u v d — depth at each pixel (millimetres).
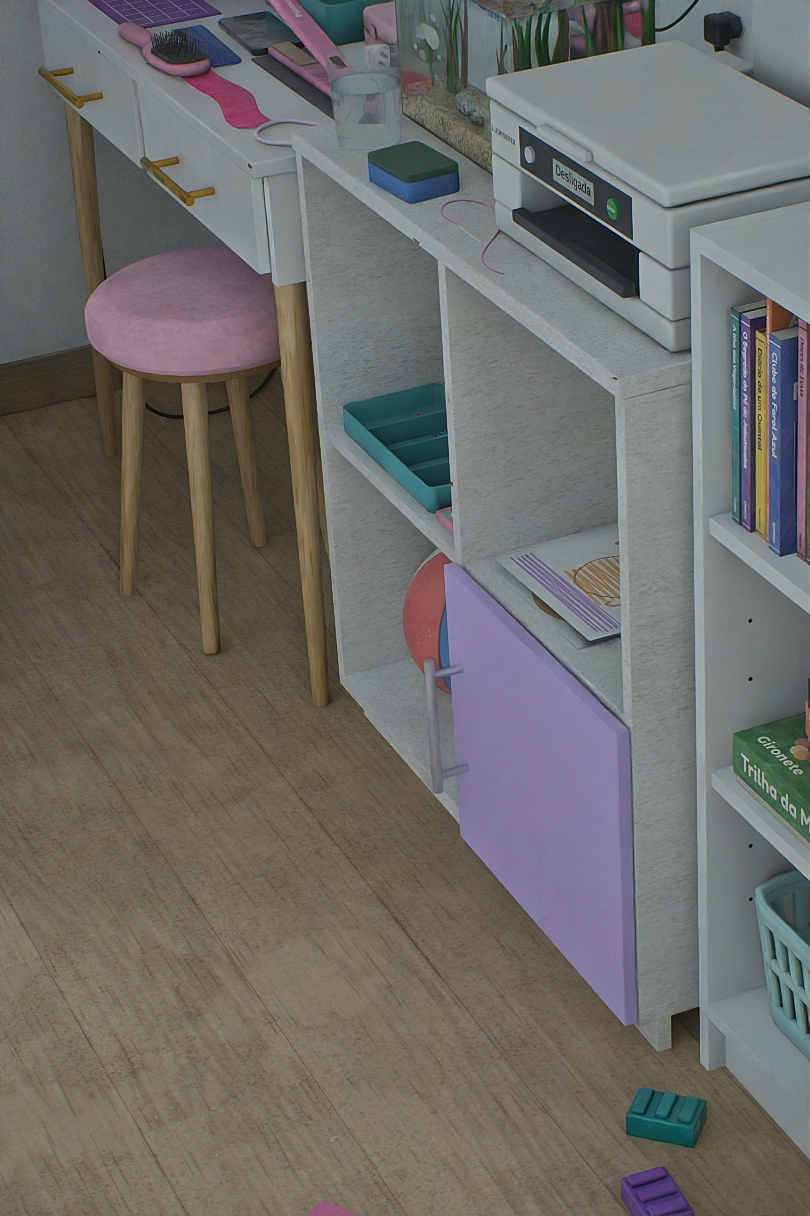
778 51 2742
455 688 3070
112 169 4313
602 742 2719
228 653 3692
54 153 4263
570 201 2651
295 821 3325
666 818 2751
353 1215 2701
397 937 3105
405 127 3137
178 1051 2949
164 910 3179
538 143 2683
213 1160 2790
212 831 3317
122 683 3640
